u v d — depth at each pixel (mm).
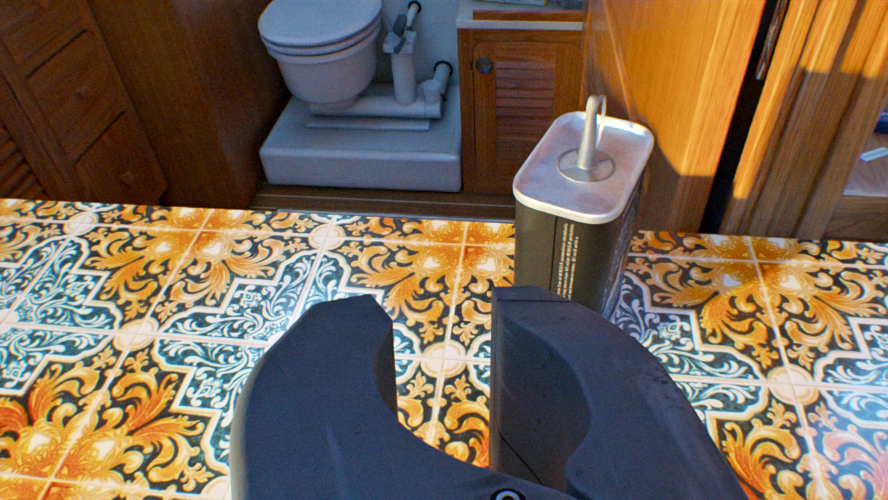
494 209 1755
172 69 1482
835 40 365
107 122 1478
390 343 132
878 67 374
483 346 337
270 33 1524
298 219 419
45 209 439
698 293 357
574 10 1460
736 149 556
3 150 1191
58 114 1319
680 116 516
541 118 1628
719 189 602
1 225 429
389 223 412
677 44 531
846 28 360
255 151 1829
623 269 331
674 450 91
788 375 315
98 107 1443
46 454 300
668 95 560
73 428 310
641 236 393
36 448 302
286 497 83
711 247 384
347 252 394
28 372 336
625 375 108
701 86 460
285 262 390
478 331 344
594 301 285
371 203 1797
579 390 107
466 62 1530
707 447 91
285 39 1504
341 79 1609
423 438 299
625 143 287
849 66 383
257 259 393
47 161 1297
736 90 458
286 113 1925
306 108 1941
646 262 377
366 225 412
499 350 146
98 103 1442
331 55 1534
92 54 1410
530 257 279
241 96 1720
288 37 1502
